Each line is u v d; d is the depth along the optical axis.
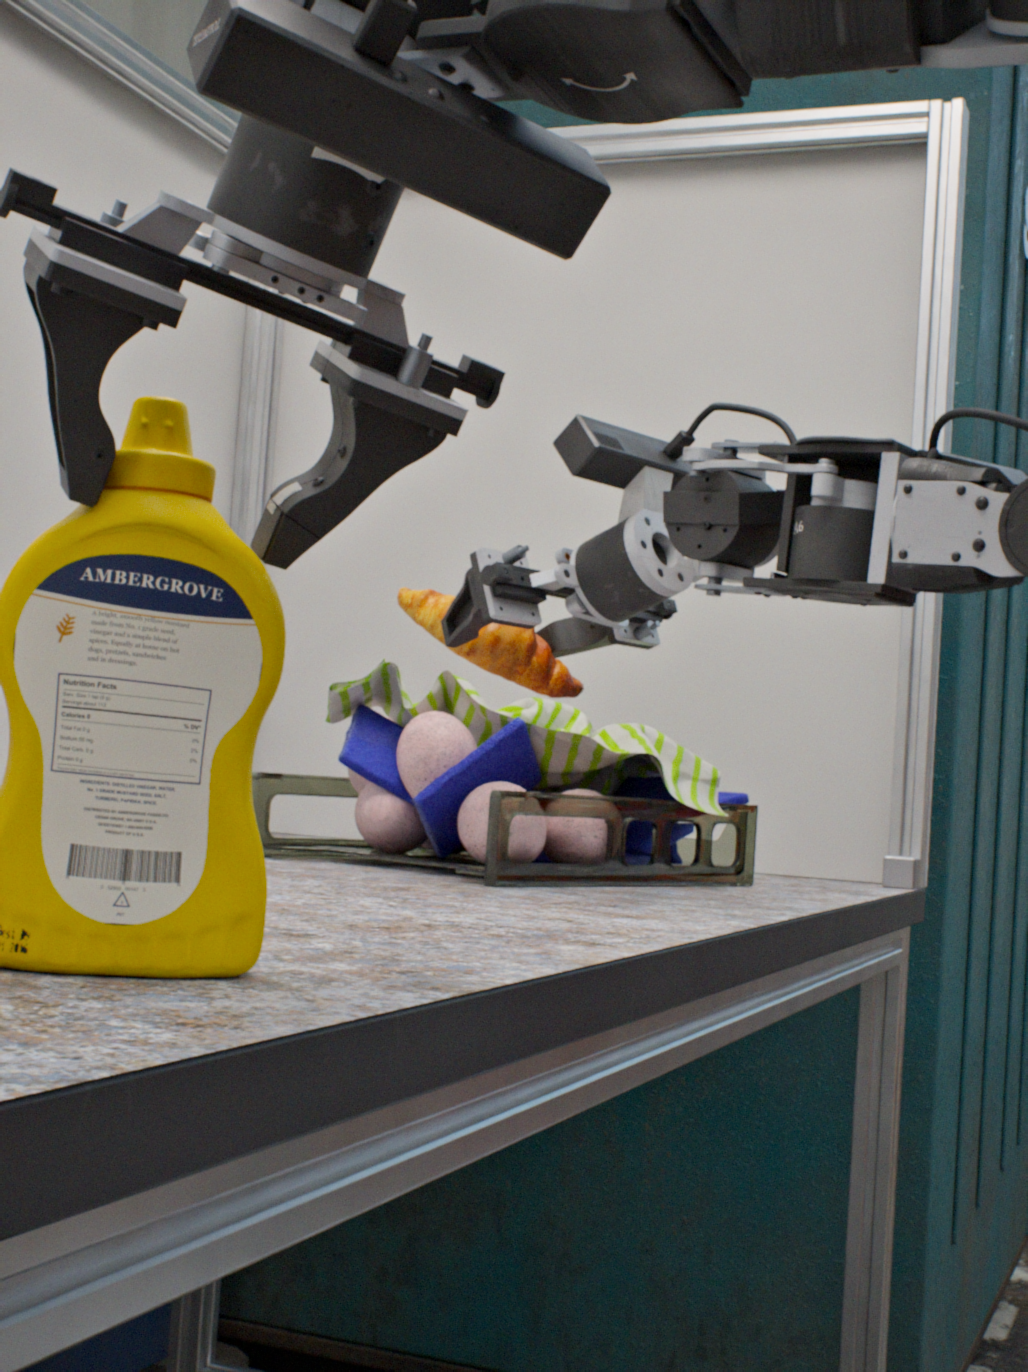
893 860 1.519
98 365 0.557
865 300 1.624
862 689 1.599
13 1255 0.385
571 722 1.409
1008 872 2.499
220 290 0.570
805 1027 2.008
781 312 1.652
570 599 1.108
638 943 0.822
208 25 0.487
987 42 0.457
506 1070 0.657
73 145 1.543
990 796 2.271
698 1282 2.032
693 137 1.665
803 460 1.040
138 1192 0.413
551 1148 2.109
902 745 1.553
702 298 1.681
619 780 1.396
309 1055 0.488
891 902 1.397
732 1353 2.012
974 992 2.151
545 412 1.730
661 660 1.669
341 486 0.603
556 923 0.905
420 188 0.514
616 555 1.086
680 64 0.495
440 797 1.248
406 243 1.798
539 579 1.099
